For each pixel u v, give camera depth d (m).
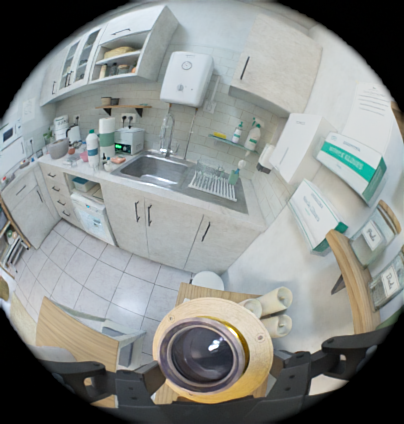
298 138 0.394
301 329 0.232
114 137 0.729
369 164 0.122
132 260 1.182
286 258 0.461
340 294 0.175
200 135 0.939
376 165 0.100
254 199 0.867
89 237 1.161
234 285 0.834
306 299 0.282
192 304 0.094
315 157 0.349
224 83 0.648
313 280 0.291
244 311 0.076
